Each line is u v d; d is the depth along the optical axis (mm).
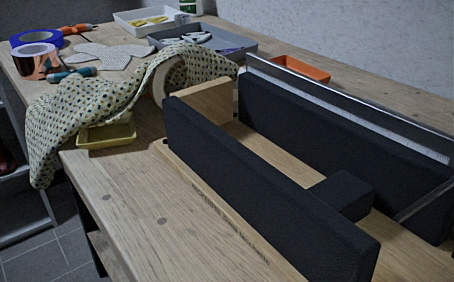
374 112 403
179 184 490
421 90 687
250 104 546
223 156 397
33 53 819
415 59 696
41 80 782
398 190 384
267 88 504
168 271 378
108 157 547
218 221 432
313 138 459
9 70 830
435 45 660
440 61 663
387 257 367
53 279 1458
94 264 1506
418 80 705
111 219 442
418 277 348
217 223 429
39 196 1789
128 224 434
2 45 966
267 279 367
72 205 1796
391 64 738
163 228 426
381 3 714
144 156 546
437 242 370
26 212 1703
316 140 456
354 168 422
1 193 1765
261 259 384
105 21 1713
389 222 404
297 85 485
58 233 1652
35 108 670
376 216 412
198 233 418
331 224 295
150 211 450
